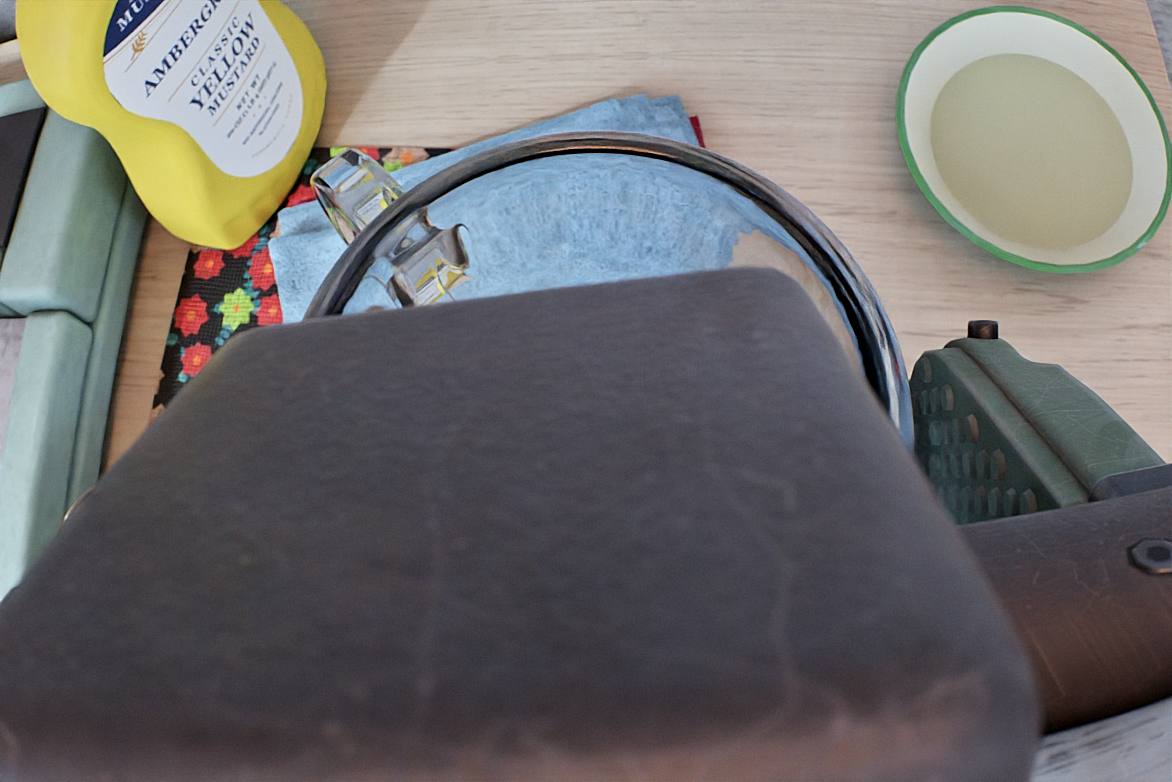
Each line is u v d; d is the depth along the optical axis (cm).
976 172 33.4
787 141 36.0
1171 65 43.3
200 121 32.0
